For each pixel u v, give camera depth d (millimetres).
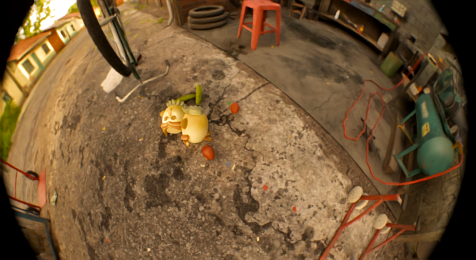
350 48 1516
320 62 1175
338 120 815
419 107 449
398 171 575
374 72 1228
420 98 455
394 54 1048
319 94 934
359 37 1870
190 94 887
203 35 1443
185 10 1613
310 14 1919
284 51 1238
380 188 546
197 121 617
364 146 707
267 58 1154
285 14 2098
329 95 934
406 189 431
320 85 988
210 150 663
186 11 1636
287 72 1054
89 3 152
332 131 772
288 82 989
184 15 1672
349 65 1216
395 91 1072
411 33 689
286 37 1437
